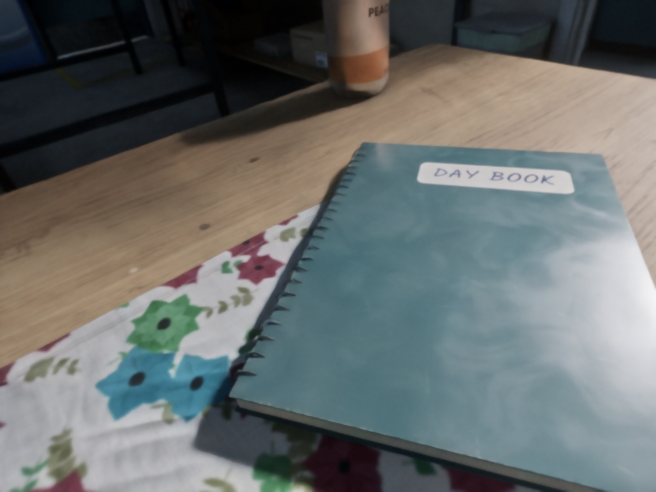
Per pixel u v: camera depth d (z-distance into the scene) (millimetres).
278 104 467
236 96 2768
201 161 374
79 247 288
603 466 139
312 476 158
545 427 150
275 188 326
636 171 300
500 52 1747
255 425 175
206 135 418
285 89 2789
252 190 327
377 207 266
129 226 303
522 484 147
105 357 210
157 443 173
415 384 168
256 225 290
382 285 212
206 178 349
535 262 215
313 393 169
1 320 239
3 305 249
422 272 217
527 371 168
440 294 204
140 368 203
